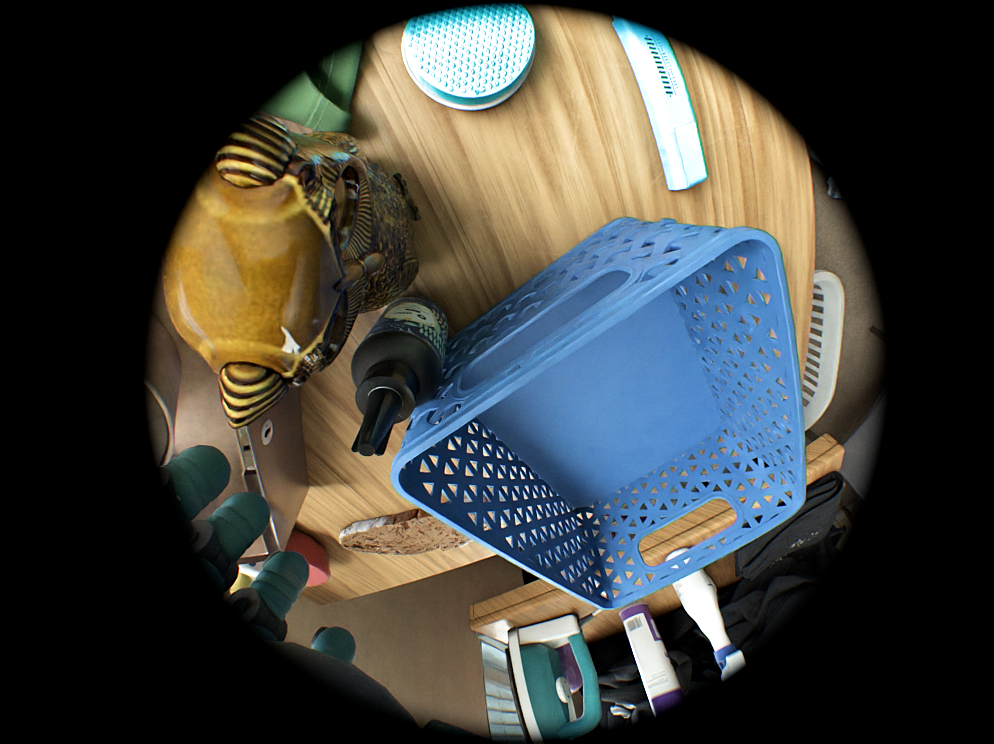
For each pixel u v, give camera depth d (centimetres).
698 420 31.7
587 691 47.8
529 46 13.6
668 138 17.7
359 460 28.9
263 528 8.0
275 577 7.7
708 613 43.1
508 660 54.4
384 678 49.0
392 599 62.2
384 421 12.1
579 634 56.3
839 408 160.8
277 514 21.8
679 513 30.1
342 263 8.7
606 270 16.0
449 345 23.5
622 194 20.5
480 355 17.7
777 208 22.1
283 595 7.6
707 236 12.2
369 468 29.5
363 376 14.9
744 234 11.1
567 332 13.7
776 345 15.6
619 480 34.6
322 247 7.8
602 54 16.0
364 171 9.5
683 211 21.5
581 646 54.4
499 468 25.8
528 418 28.2
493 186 19.2
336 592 40.8
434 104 16.5
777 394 18.4
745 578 59.0
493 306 22.9
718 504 52.8
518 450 30.0
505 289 22.7
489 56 13.6
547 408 27.9
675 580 26.4
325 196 7.3
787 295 12.7
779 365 16.4
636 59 15.4
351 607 51.6
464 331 23.1
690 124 17.0
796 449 19.7
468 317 23.4
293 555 8.5
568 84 16.8
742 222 22.4
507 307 22.6
